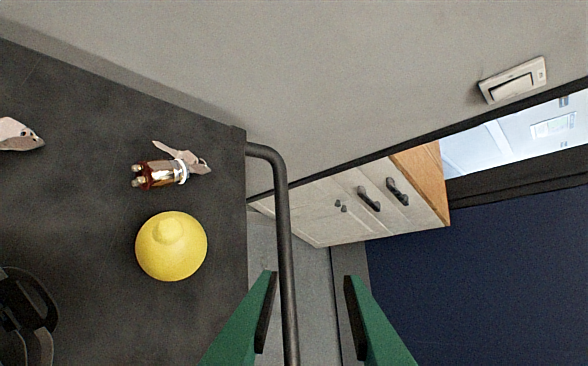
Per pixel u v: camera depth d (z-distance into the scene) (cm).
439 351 139.3
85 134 28.8
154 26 32.9
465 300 135.8
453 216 145.4
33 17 30.4
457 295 138.3
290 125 56.8
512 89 47.8
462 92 50.2
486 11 34.3
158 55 37.1
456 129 62.0
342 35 36.3
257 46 37.0
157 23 32.5
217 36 34.9
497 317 126.7
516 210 128.7
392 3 32.4
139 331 28.0
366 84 46.2
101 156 29.4
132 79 40.9
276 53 38.4
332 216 145.4
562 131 433.6
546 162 128.5
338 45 37.8
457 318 136.7
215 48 36.7
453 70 44.4
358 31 35.8
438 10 33.7
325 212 143.3
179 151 36.0
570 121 399.9
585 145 120.7
